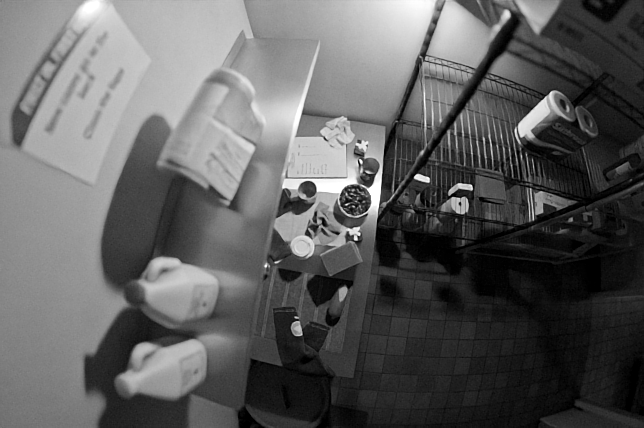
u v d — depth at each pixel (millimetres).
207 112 409
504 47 282
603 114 706
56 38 180
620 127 709
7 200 164
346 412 1567
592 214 1002
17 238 183
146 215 494
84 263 319
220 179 480
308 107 1252
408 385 1668
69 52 212
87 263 326
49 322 228
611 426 837
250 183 614
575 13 205
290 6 699
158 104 466
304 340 972
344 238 1106
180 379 369
